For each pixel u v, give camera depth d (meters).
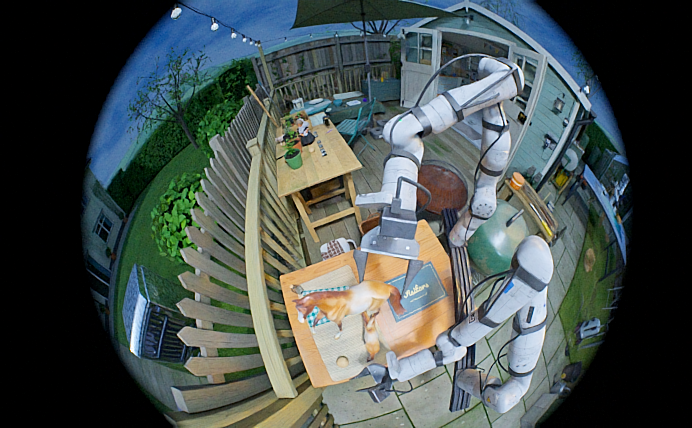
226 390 0.268
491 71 0.192
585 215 1.206
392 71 3.505
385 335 0.580
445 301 0.623
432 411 0.642
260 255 0.653
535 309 0.169
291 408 0.263
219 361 0.358
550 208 1.192
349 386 0.893
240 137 1.439
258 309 0.508
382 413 0.709
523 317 0.186
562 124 0.687
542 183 1.352
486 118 0.308
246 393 0.342
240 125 1.473
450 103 0.255
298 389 0.412
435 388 0.784
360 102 2.866
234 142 1.303
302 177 1.139
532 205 0.731
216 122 1.927
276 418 0.185
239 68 2.182
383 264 0.758
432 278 0.679
